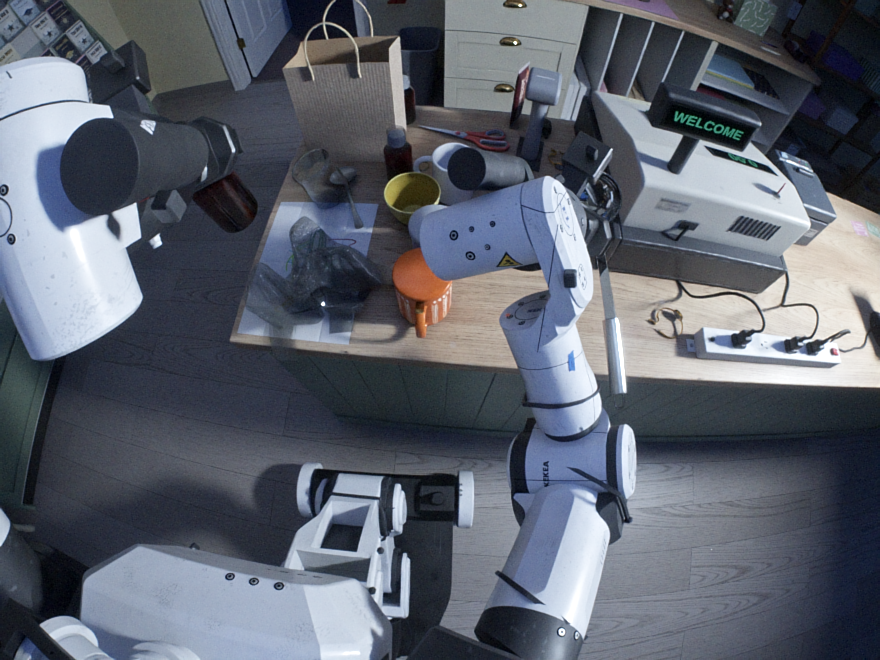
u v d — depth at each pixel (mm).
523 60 1675
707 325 677
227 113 2334
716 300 698
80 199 101
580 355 363
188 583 237
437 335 673
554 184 289
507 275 717
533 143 791
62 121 99
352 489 836
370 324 681
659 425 1193
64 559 254
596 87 1786
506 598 276
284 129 2216
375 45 665
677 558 1280
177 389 1574
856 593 1069
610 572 1281
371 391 1047
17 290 103
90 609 196
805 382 624
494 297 700
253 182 2038
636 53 1569
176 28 1899
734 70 1580
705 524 1326
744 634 1102
